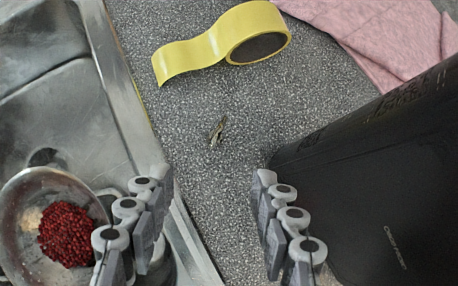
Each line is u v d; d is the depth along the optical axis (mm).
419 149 94
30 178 346
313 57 318
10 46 331
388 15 344
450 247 94
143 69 291
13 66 373
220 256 268
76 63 454
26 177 339
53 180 374
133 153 273
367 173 138
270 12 245
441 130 80
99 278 78
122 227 106
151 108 285
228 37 254
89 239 388
